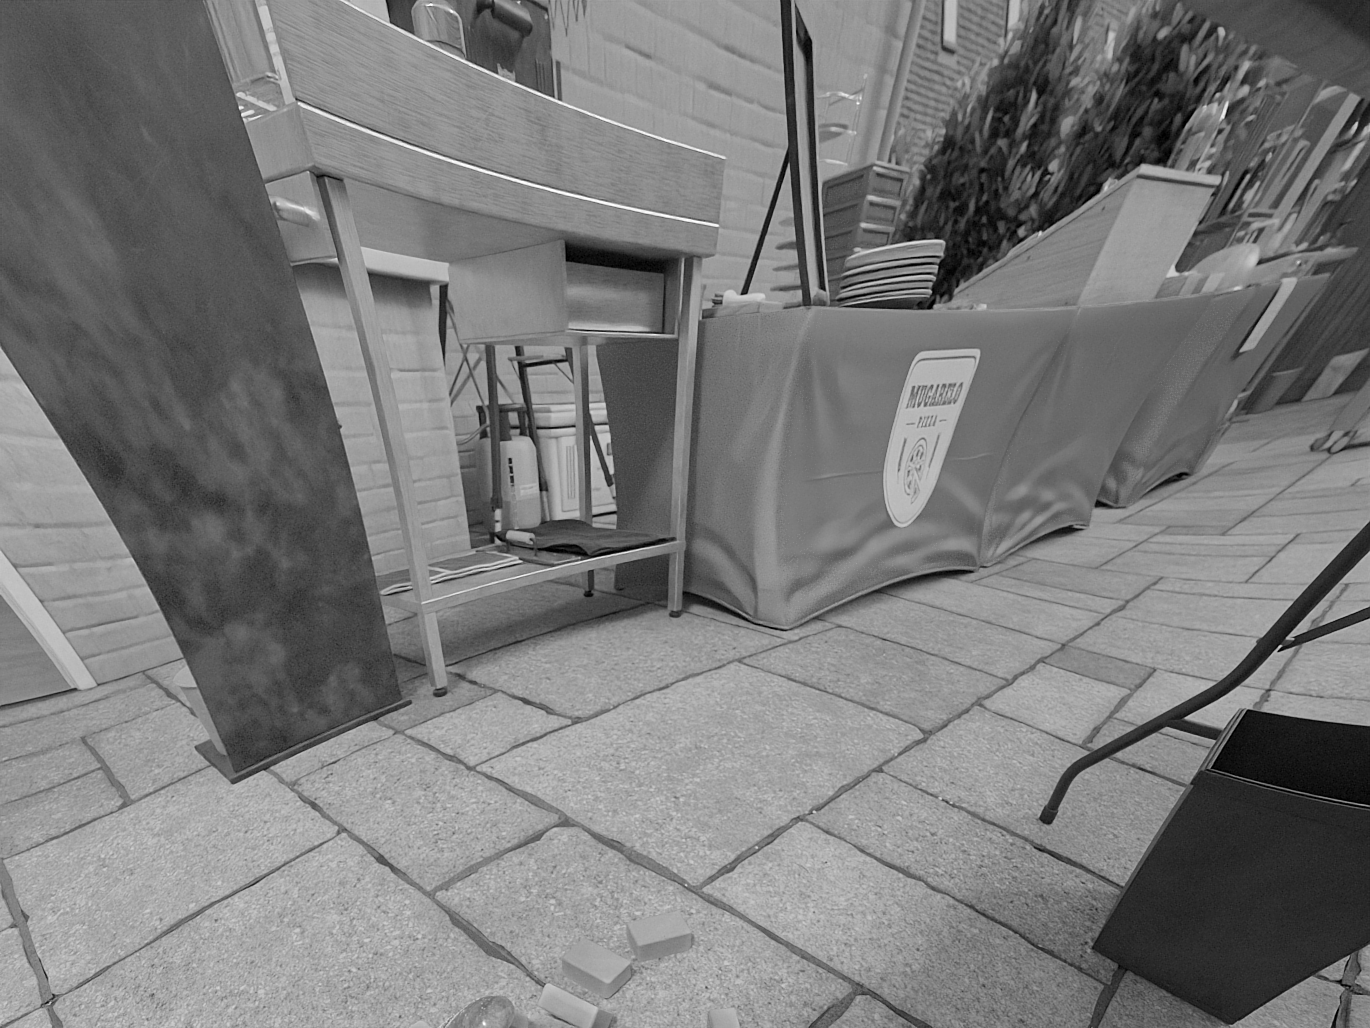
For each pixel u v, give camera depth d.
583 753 1.285
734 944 0.914
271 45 0.840
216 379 0.902
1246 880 0.697
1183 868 0.740
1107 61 4.279
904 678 1.614
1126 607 2.254
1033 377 2.101
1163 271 2.601
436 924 0.950
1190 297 2.689
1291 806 0.628
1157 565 2.730
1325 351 7.555
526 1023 0.752
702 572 1.875
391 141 0.893
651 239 1.185
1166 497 4.074
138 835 1.169
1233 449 5.482
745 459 1.541
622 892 0.989
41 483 1.536
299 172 0.882
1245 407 7.969
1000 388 1.985
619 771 1.233
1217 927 0.750
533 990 0.861
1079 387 2.410
